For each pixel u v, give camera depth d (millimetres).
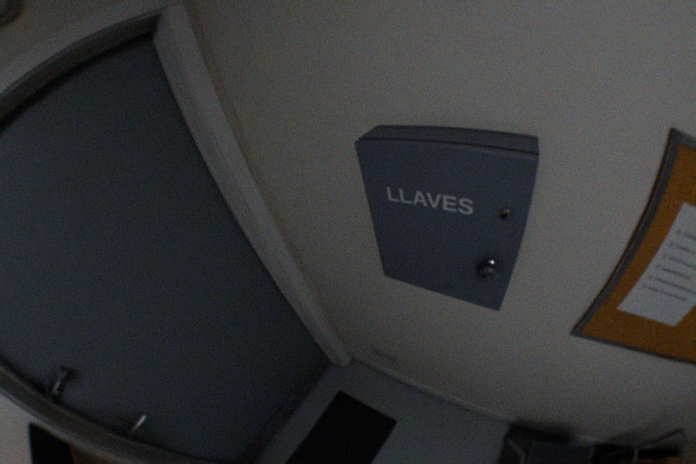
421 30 307
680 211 188
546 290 489
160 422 716
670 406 326
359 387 1563
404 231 509
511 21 227
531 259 469
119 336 590
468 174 351
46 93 266
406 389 1481
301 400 1538
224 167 724
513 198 330
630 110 192
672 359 283
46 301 374
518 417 1036
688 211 174
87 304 494
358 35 363
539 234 423
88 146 429
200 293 845
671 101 130
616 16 122
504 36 249
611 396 526
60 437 280
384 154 413
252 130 699
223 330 957
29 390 263
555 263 435
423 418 1310
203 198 786
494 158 310
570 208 352
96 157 458
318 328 1330
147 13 351
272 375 1259
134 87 485
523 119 317
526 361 695
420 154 375
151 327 691
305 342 1445
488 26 251
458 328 790
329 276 1056
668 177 184
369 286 926
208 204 807
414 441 1215
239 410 1090
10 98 156
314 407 1509
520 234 359
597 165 278
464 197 381
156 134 593
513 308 588
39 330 346
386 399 1461
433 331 892
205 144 700
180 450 791
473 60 301
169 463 661
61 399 375
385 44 354
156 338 709
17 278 289
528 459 679
